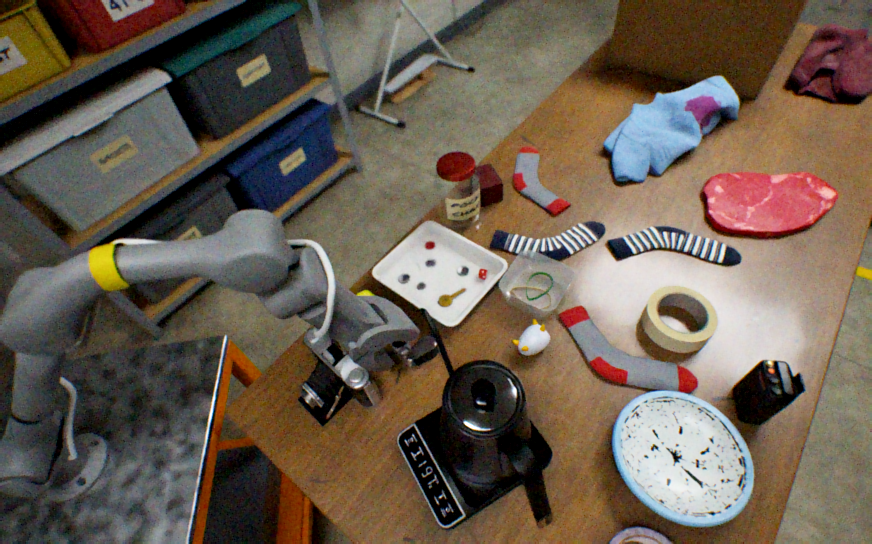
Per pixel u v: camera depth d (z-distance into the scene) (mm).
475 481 609
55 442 656
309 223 2111
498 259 860
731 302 780
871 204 881
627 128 1048
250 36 1554
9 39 1089
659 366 715
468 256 903
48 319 422
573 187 999
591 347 745
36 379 503
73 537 660
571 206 964
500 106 2540
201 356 837
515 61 2834
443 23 2986
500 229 945
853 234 841
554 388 720
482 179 971
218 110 1612
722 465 607
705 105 1006
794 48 1257
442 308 834
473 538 602
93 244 1438
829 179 934
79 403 801
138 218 1642
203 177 1753
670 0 1092
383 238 2001
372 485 658
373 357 646
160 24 1346
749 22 1023
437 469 637
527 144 1110
